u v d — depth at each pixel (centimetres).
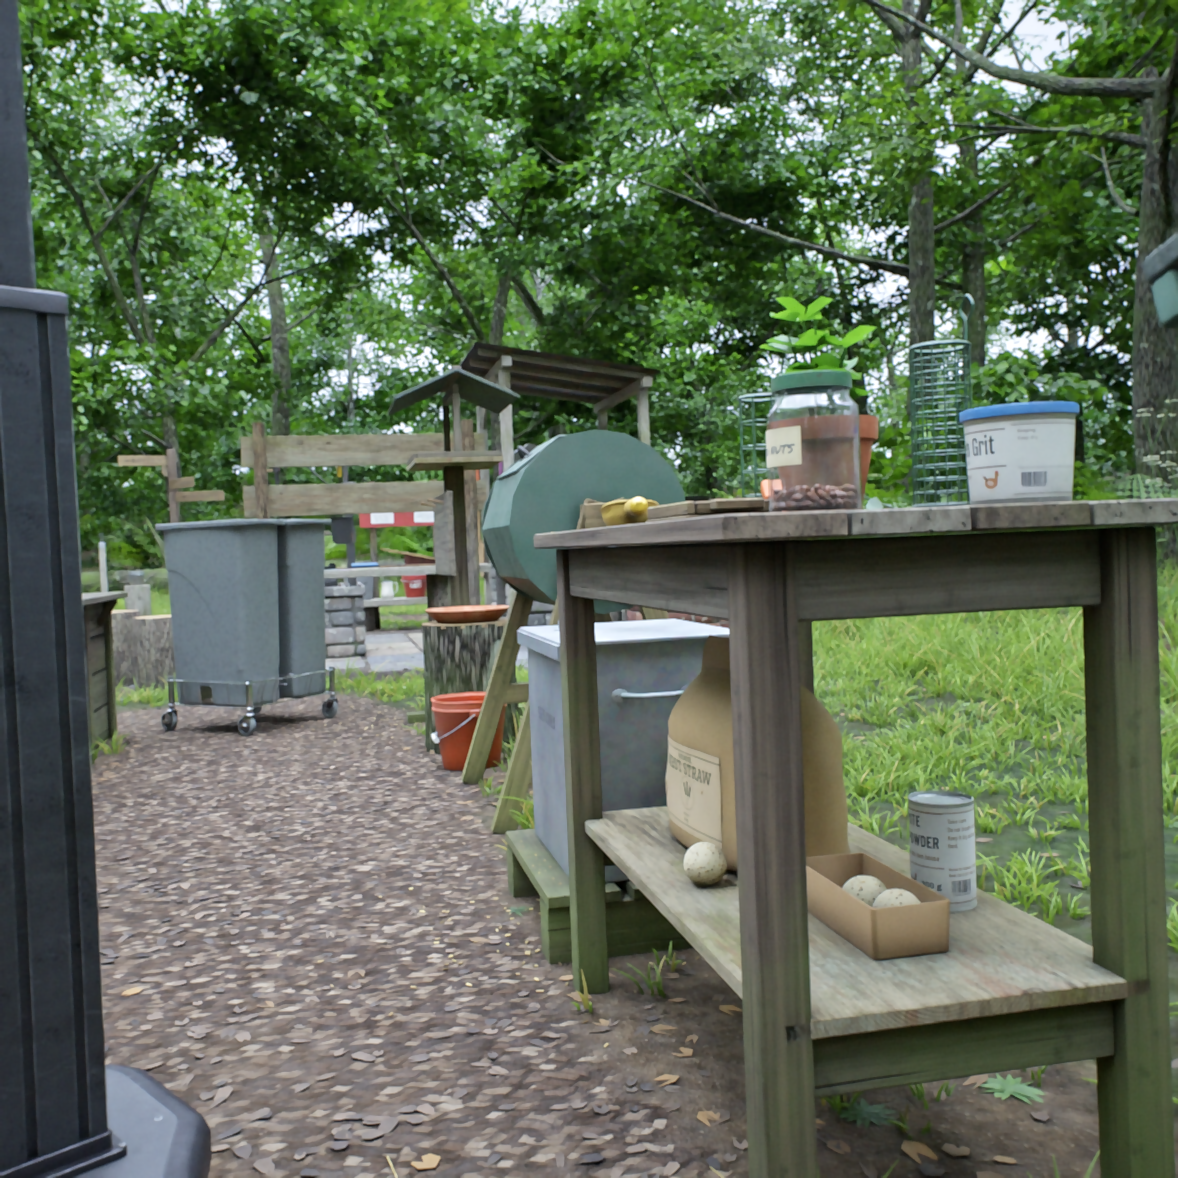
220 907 238.2
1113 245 2433.3
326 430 4111.6
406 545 2111.3
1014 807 293.1
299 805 332.5
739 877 107.1
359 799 337.4
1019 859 246.7
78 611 87.6
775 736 103.0
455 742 373.9
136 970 203.7
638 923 200.8
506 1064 160.2
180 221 2417.9
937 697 499.7
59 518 86.7
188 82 1959.5
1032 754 365.6
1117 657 110.3
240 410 4603.5
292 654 491.4
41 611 85.8
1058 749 372.0
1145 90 1274.0
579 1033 169.2
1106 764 112.2
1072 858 236.9
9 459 84.4
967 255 2541.0
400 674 623.7
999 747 358.1
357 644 807.3
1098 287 2717.2
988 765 345.5
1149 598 110.9
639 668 202.9
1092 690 113.7
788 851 103.5
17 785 85.1
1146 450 1283.6
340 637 803.5
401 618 1268.2
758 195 2399.1
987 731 377.7
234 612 466.2
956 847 131.9
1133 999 111.5
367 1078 158.0
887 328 2693.1
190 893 249.3
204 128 2018.9
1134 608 110.6
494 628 405.9
